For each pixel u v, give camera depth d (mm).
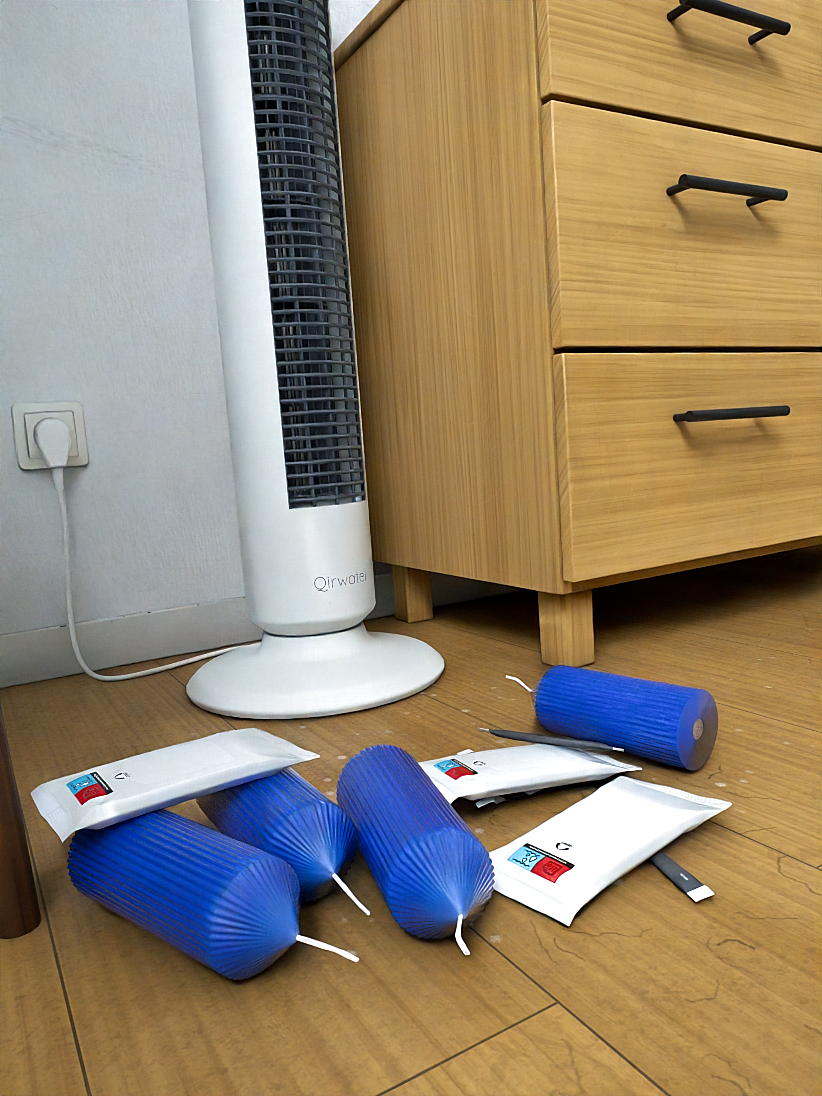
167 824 437
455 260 921
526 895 439
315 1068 332
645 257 833
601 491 826
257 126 769
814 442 998
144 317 1029
